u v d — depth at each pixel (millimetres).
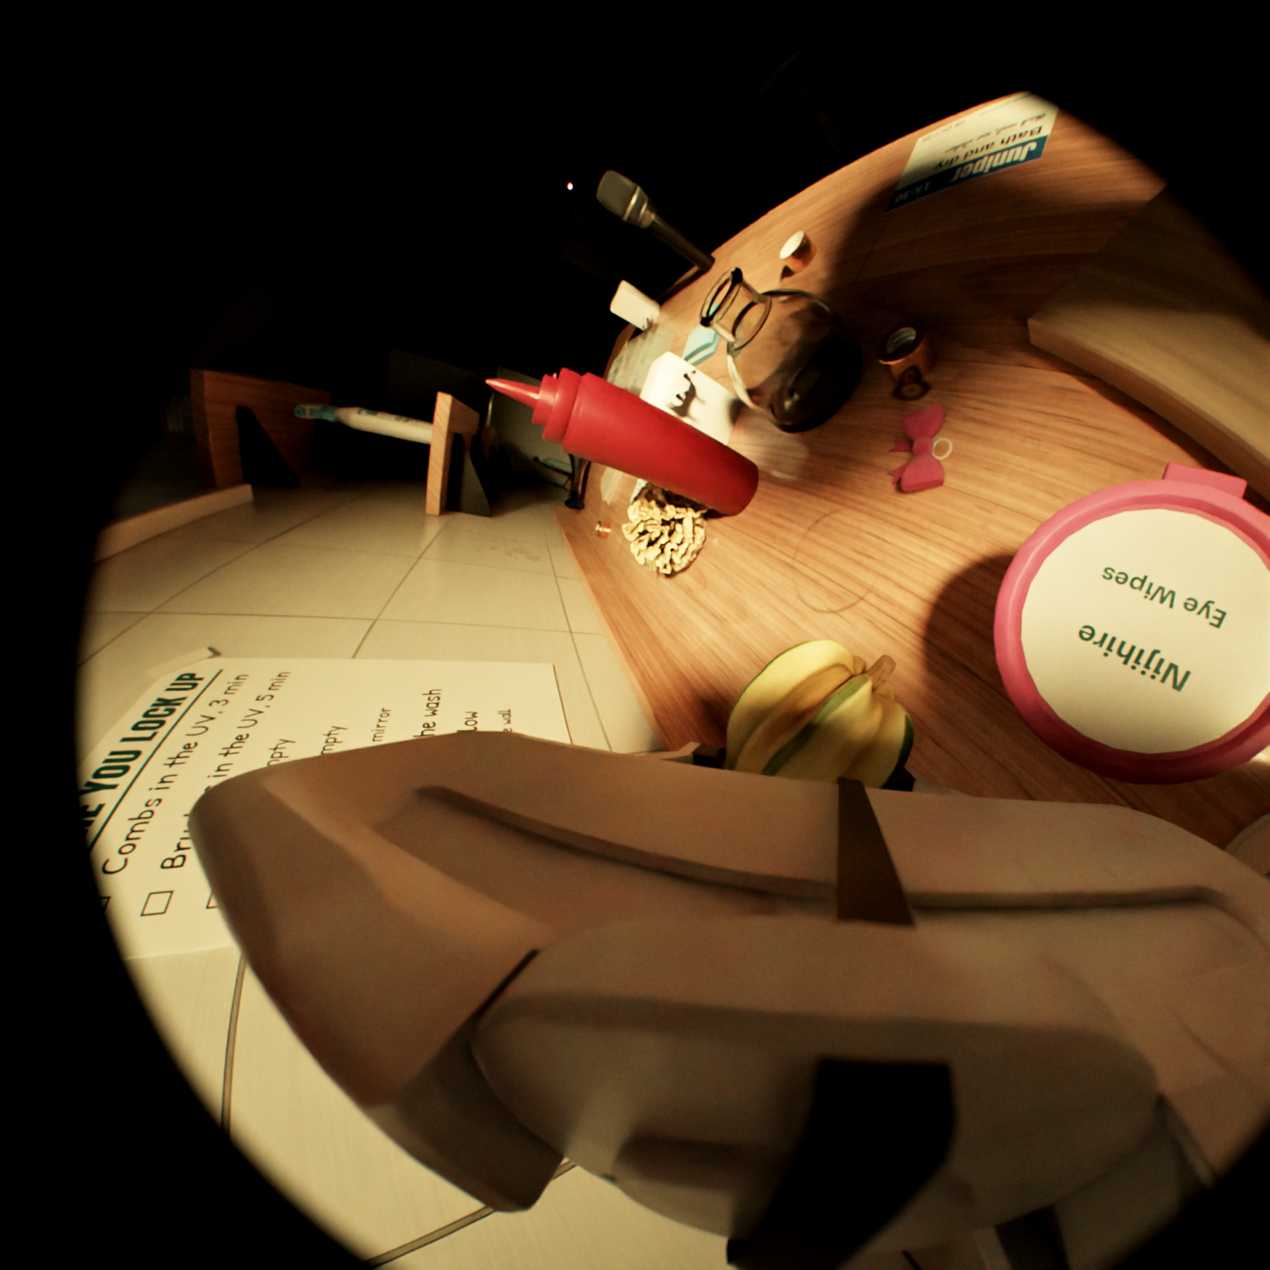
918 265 119
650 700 276
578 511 780
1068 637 72
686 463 202
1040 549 75
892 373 140
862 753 96
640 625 393
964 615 141
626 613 405
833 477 192
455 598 289
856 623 188
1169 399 55
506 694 223
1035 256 75
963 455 130
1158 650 54
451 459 451
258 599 142
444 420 364
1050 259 71
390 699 163
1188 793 72
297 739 108
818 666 102
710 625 300
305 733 113
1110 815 52
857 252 146
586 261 1192
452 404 360
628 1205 52
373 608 213
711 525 297
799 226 180
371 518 340
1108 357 65
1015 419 108
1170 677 53
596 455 176
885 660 95
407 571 283
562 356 2286
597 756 72
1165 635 53
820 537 204
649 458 188
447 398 345
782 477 226
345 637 175
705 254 280
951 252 103
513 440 1250
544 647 297
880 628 176
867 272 145
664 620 370
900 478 156
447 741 63
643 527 281
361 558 256
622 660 317
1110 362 65
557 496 1183
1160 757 55
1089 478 91
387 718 152
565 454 1445
